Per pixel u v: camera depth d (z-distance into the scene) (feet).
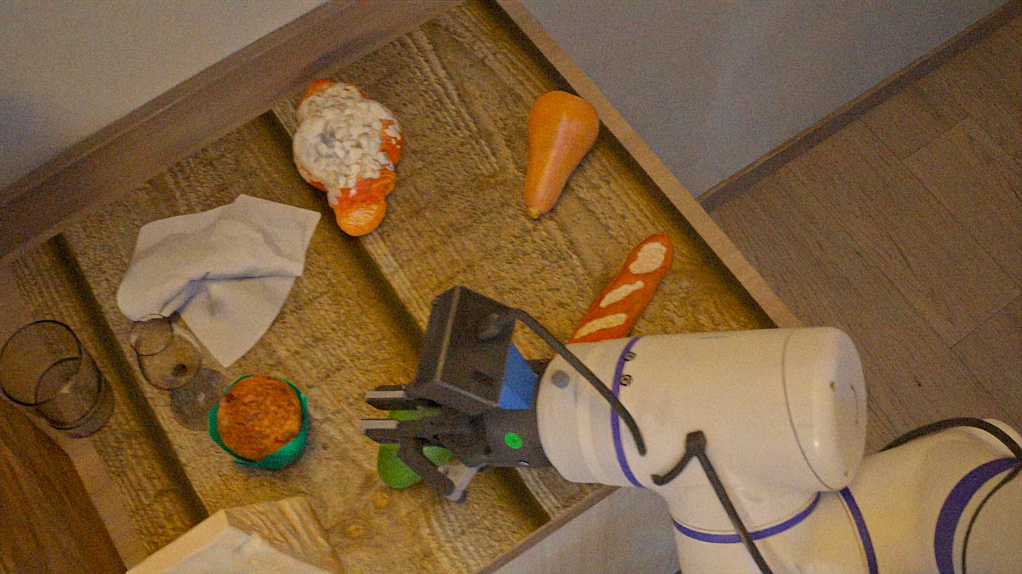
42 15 3.081
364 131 3.464
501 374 2.320
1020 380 6.308
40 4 3.048
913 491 2.366
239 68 3.633
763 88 6.123
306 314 3.457
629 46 5.022
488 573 3.153
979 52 7.349
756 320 3.350
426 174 3.652
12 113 3.286
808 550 2.331
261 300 3.440
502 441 2.537
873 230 6.801
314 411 3.315
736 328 3.343
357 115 3.478
